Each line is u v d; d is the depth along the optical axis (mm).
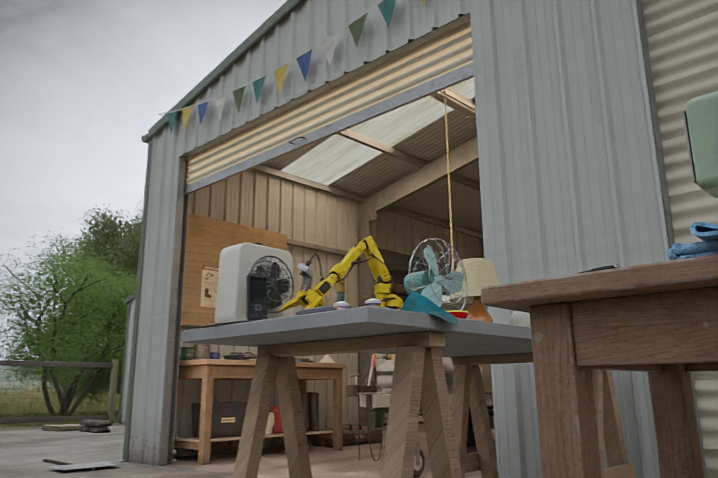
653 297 716
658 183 2633
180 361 5559
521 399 2928
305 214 7505
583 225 2862
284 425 1906
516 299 780
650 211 2661
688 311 688
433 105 6465
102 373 16936
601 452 2092
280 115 4863
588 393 777
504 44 3348
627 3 2898
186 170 5788
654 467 2478
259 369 1858
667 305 704
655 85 2832
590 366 795
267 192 7147
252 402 1821
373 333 1535
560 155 3005
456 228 9712
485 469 2601
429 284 2441
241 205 6823
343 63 4239
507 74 3303
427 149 7328
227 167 5296
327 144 6886
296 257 7274
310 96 4566
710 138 904
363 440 6878
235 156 5240
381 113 4060
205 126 5467
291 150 4673
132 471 4706
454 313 1602
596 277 713
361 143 6807
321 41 4373
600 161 2857
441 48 3793
